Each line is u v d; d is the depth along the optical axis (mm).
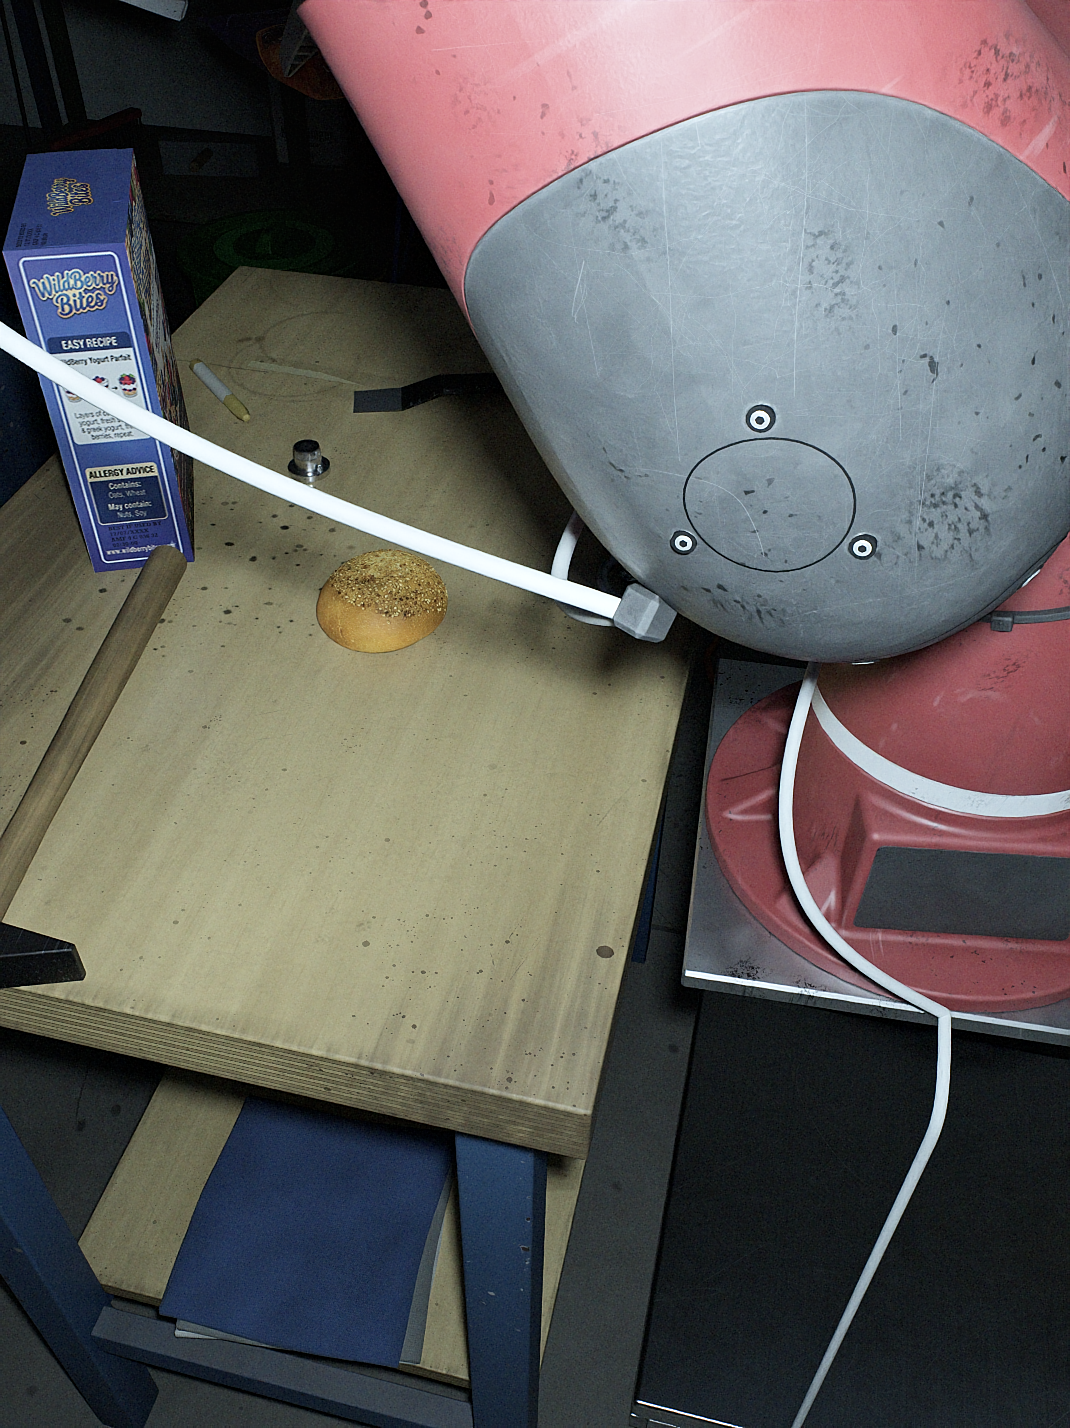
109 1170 1310
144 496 723
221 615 724
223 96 3210
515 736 652
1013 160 203
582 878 582
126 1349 984
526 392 237
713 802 589
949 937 530
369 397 909
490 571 281
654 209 192
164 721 658
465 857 591
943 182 196
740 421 213
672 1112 1365
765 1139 1257
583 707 669
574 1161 1069
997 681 449
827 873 539
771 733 624
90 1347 988
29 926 559
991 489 225
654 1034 1437
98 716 638
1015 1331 1123
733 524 230
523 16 178
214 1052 533
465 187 203
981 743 466
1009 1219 1199
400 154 211
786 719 621
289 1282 954
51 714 661
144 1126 1089
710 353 205
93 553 742
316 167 2934
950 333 206
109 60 3217
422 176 210
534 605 733
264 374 937
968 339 208
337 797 619
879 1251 562
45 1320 956
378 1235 980
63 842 595
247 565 760
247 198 2805
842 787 521
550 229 200
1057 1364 1102
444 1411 943
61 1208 1279
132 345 661
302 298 1033
